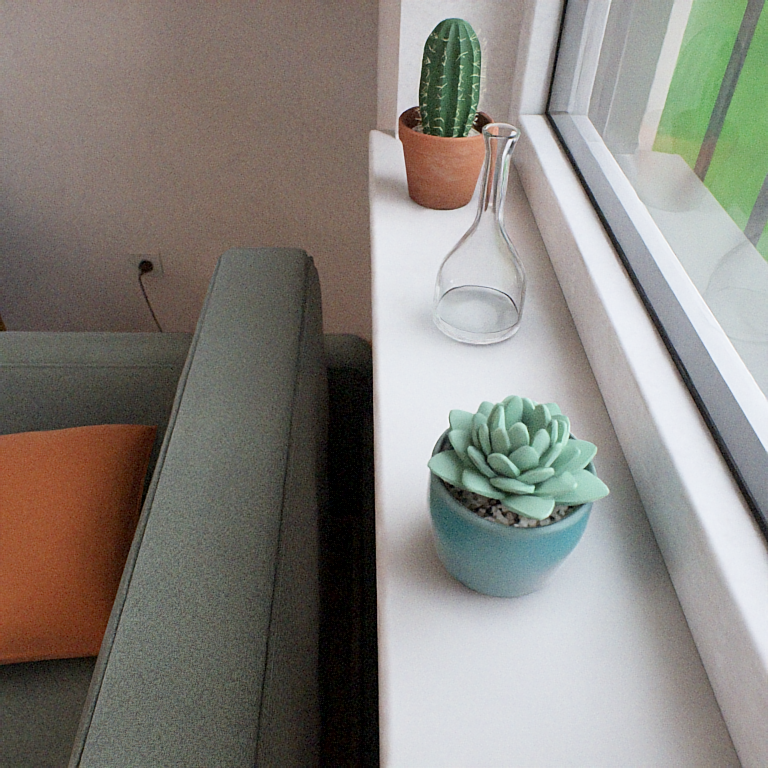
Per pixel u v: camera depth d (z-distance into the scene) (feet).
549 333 1.787
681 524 1.202
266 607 1.866
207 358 2.601
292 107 5.523
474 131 2.239
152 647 1.756
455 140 2.067
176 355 3.905
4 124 5.549
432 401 1.585
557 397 1.607
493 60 2.506
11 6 5.011
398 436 1.500
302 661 2.010
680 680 1.115
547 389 1.626
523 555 1.087
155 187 5.923
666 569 1.269
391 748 1.028
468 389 1.619
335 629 4.629
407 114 2.222
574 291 1.805
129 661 1.727
